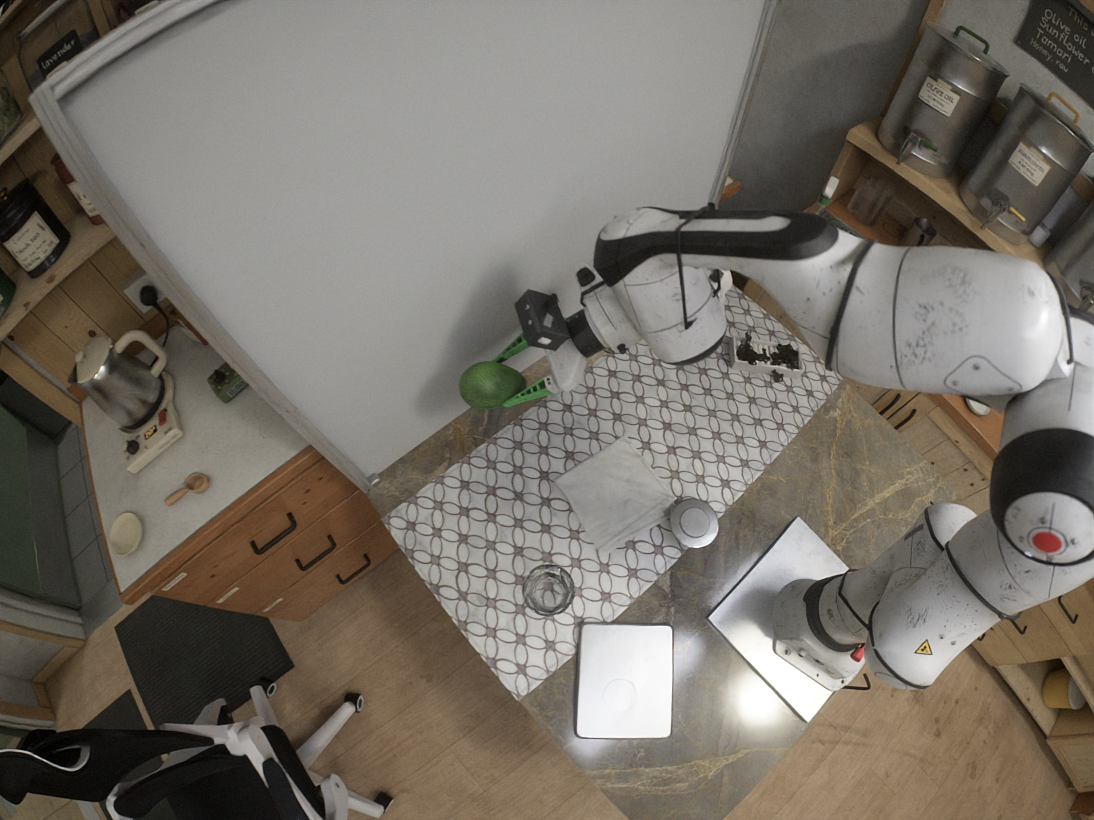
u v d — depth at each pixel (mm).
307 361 562
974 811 1068
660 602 787
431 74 395
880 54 1043
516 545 829
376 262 532
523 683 718
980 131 944
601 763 658
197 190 318
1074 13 419
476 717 1352
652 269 429
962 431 1031
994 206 820
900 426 1171
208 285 389
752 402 978
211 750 817
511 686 715
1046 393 215
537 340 546
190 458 795
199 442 812
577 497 868
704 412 964
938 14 783
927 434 1148
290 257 441
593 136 618
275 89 306
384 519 842
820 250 302
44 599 1165
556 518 855
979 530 342
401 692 1377
